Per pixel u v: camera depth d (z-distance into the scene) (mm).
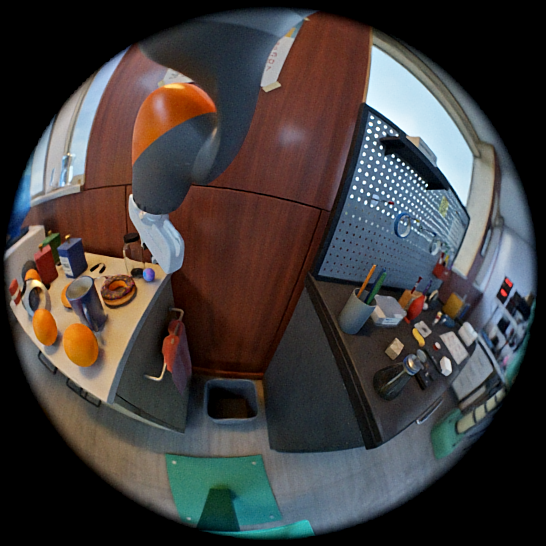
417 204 392
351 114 287
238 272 530
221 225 443
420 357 167
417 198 380
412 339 341
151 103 82
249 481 352
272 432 535
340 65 176
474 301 1318
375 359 274
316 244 505
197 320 629
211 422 643
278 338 738
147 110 87
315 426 286
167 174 159
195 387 806
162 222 258
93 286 193
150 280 372
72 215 296
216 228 446
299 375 446
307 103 274
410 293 457
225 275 531
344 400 237
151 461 277
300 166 377
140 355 276
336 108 279
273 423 552
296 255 519
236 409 755
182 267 497
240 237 469
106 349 184
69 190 227
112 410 412
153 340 356
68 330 110
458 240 491
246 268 525
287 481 373
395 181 353
